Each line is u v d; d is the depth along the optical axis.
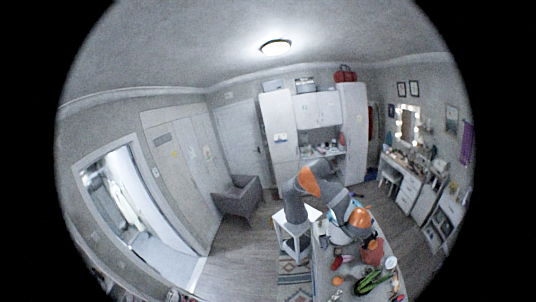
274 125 2.103
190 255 1.575
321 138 2.609
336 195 0.569
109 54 0.193
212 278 1.193
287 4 0.455
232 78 2.242
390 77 1.475
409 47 0.493
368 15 0.370
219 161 2.825
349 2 0.311
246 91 2.430
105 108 0.518
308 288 0.916
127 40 0.235
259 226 2.124
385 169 1.849
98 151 0.458
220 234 2.047
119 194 1.413
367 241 0.473
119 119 0.717
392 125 1.849
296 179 0.860
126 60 0.384
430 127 0.794
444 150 0.508
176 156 1.584
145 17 0.186
